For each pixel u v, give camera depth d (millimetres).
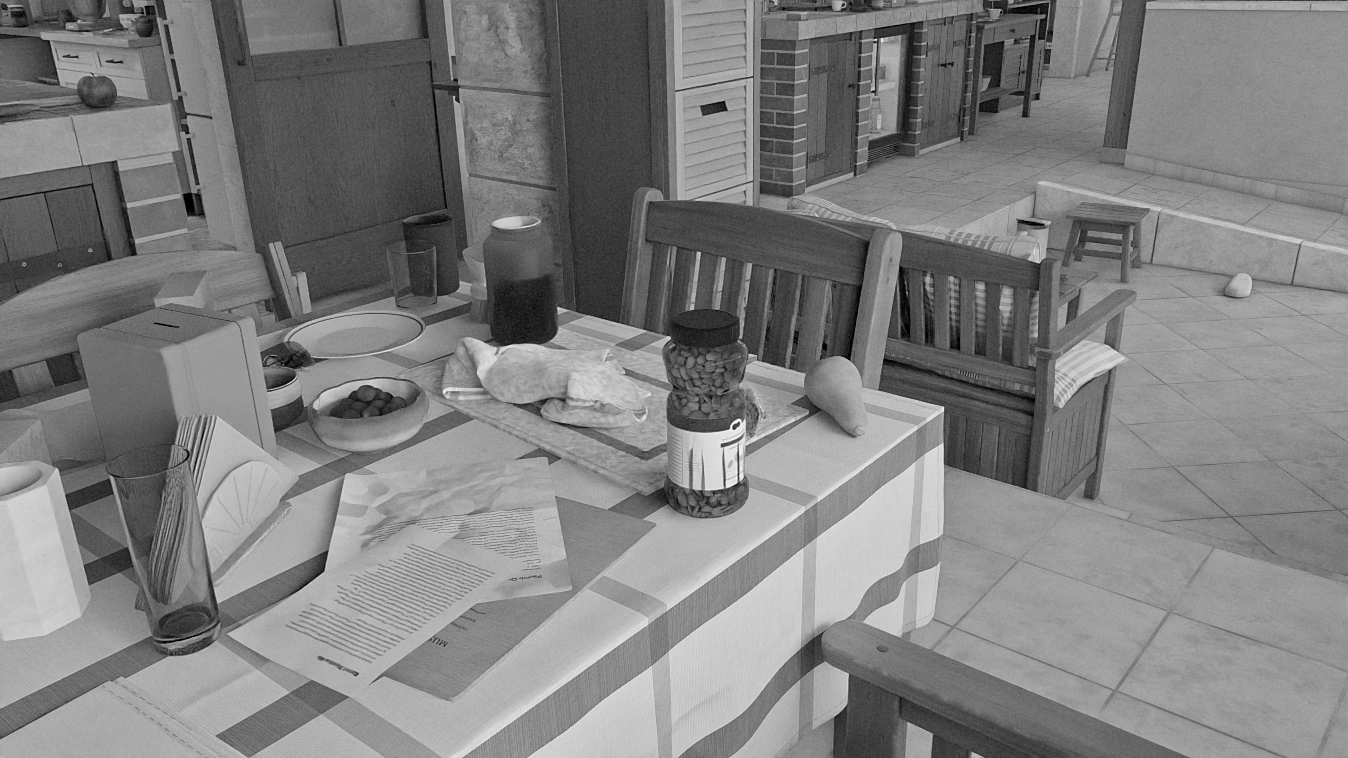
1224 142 6001
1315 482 3320
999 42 8103
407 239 1721
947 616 2231
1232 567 2378
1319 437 3607
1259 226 5439
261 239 4069
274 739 782
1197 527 3089
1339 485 3300
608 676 883
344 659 860
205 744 776
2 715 817
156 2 5348
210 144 4820
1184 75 6027
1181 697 1984
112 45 5431
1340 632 2155
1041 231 3519
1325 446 3544
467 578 963
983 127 7701
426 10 4405
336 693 828
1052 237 5772
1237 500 3228
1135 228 5344
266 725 797
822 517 1113
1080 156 6639
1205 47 5919
